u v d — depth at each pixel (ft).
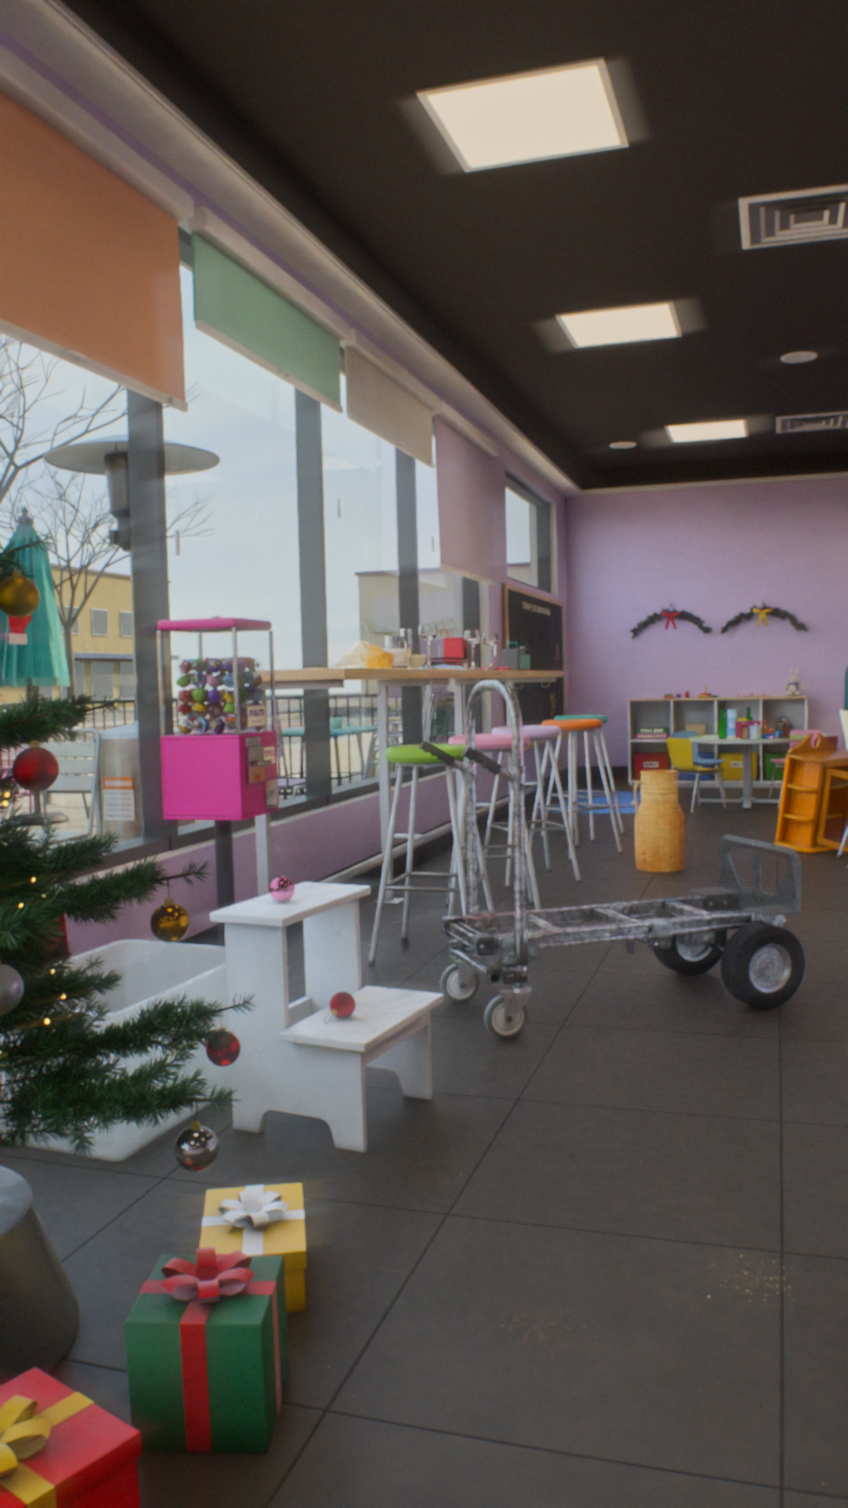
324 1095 7.867
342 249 15.142
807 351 21.646
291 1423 4.853
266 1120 8.387
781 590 32.946
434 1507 4.313
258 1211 6.077
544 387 24.074
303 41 10.695
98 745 14.431
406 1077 8.810
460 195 14.341
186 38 10.568
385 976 12.498
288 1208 6.212
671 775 18.802
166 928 5.408
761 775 32.304
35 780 4.721
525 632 28.643
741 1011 10.809
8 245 9.050
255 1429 4.649
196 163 11.847
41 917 4.549
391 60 11.086
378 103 11.940
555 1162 7.520
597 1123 8.170
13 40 9.345
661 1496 4.331
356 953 8.929
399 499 20.852
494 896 17.010
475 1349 5.388
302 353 14.838
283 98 11.773
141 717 12.353
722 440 29.854
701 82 11.604
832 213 15.027
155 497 12.121
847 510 32.237
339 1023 8.068
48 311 9.577
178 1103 4.873
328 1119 7.867
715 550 33.438
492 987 11.934
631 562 34.211
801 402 25.762
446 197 14.392
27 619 10.217
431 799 20.990
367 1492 4.407
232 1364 4.634
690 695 33.948
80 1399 4.301
